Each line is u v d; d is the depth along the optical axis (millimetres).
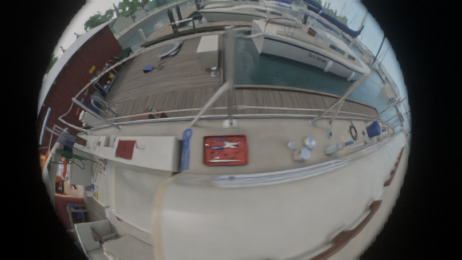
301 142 697
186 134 764
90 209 1143
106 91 2669
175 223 221
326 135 697
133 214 714
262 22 3128
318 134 707
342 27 1452
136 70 3029
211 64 2457
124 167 916
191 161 697
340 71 2705
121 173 888
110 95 2722
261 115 754
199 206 262
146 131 797
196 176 573
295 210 222
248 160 681
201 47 2151
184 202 271
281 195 272
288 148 690
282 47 2857
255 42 3736
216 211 250
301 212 213
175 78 2545
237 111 2068
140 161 645
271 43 2858
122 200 765
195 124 793
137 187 837
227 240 193
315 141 689
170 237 191
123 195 790
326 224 161
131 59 3597
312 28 2519
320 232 153
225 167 674
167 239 186
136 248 815
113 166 918
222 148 705
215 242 190
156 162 641
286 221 207
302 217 202
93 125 1457
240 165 673
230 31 211
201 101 2198
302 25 2909
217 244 186
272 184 331
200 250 174
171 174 897
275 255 148
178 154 737
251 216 233
